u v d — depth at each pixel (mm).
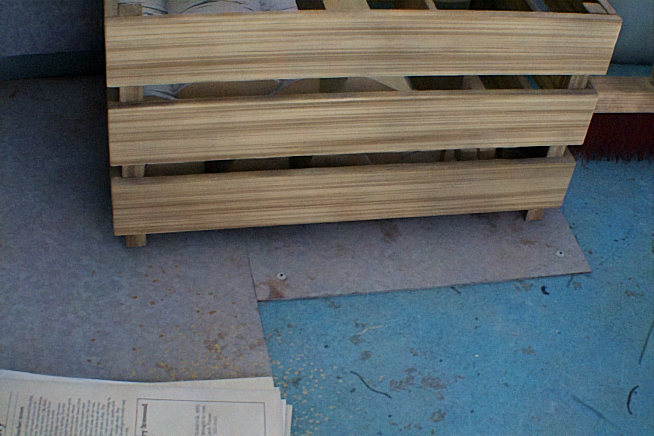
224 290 979
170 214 970
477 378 931
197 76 858
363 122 935
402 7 1138
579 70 939
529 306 1010
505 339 972
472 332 975
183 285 978
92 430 828
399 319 979
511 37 894
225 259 1011
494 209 1060
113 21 802
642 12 1335
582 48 919
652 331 999
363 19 849
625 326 1001
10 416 827
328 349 941
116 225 966
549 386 931
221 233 1038
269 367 912
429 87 1066
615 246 1094
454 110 946
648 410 917
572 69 936
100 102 1188
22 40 1141
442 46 887
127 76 842
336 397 899
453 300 1006
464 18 868
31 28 1132
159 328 933
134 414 847
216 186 956
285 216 1004
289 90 938
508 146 995
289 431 858
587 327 995
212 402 867
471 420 893
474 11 875
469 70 914
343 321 970
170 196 953
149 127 888
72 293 953
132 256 1000
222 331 939
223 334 936
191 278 986
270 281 994
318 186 983
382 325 971
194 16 818
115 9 817
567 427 895
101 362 894
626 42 1371
